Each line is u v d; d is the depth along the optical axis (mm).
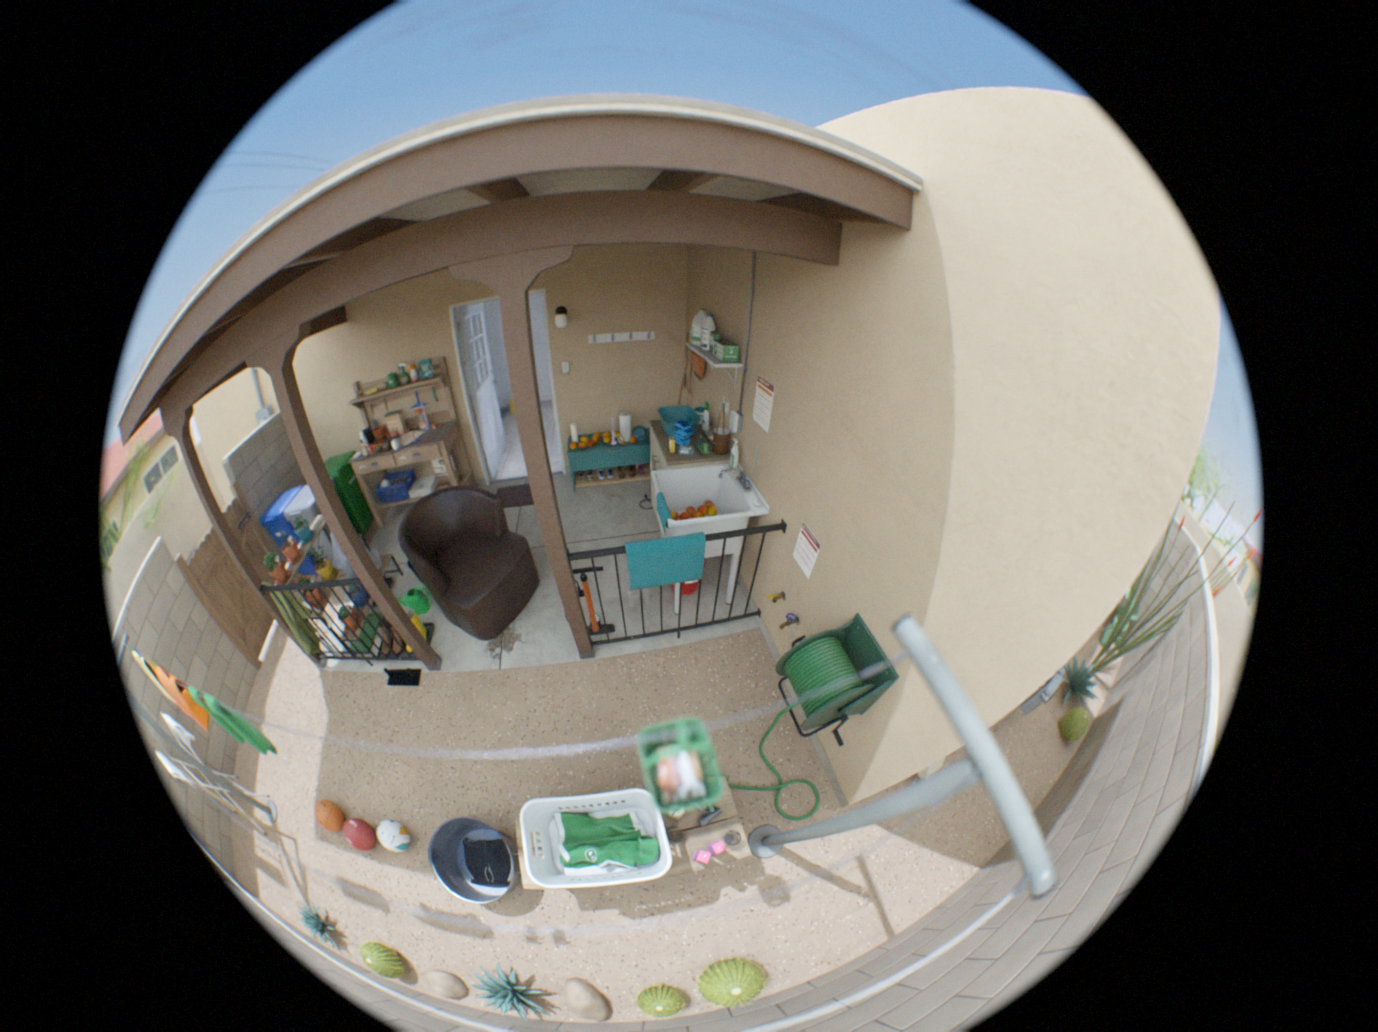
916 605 1041
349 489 2690
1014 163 276
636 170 964
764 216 962
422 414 3088
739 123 491
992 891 528
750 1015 386
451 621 2258
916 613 1041
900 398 1010
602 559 2962
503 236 820
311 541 1779
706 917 982
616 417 3764
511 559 2296
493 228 792
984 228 488
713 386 2794
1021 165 261
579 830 1035
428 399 3023
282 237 286
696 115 465
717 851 867
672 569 1897
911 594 1065
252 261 255
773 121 483
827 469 1500
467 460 3497
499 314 4828
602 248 2671
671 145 529
